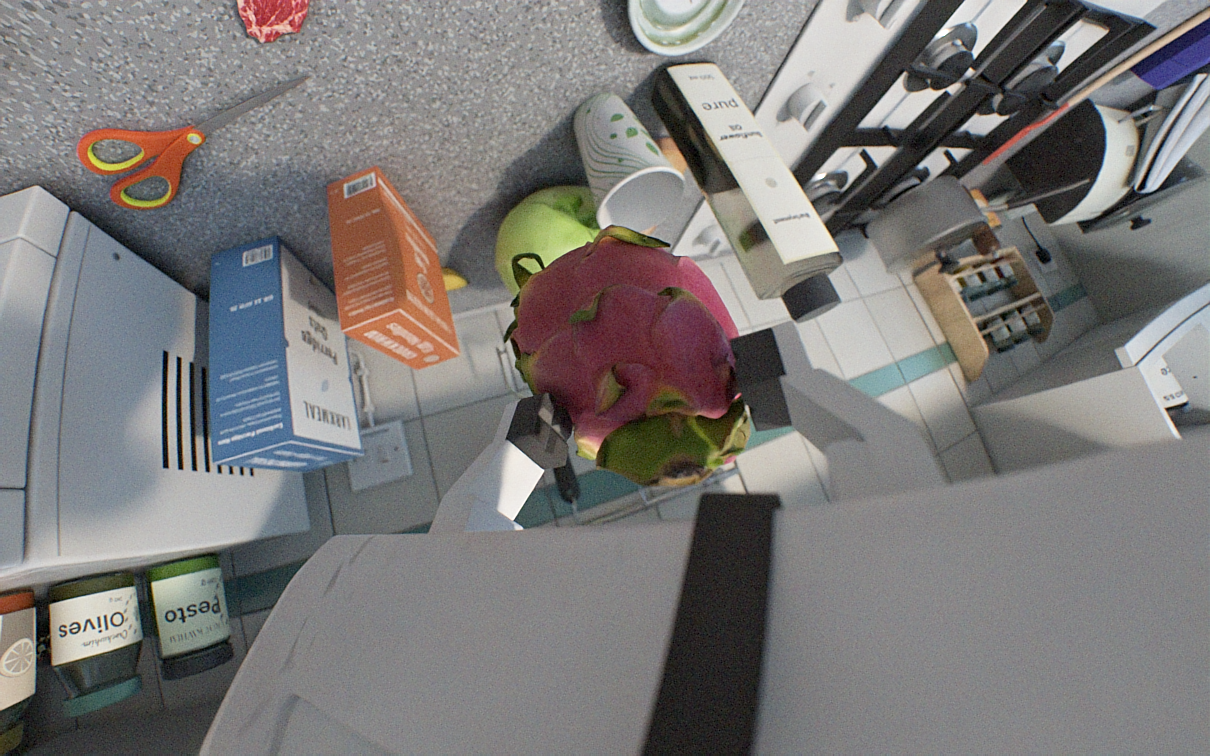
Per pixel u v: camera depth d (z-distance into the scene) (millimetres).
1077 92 425
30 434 156
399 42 219
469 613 60
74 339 195
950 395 691
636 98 319
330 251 376
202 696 387
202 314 341
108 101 167
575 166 379
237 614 428
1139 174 497
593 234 346
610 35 257
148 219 255
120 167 203
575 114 318
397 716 54
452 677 54
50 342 177
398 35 214
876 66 333
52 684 348
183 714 355
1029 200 468
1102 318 902
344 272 277
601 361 96
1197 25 347
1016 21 245
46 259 178
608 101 300
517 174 365
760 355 75
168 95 184
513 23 230
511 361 588
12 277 154
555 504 531
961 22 282
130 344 246
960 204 506
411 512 502
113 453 212
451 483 521
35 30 125
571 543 60
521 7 222
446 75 251
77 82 149
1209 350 482
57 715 339
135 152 204
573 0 226
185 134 207
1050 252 949
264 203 293
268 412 281
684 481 82
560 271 118
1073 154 493
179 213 264
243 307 304
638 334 91
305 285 366
